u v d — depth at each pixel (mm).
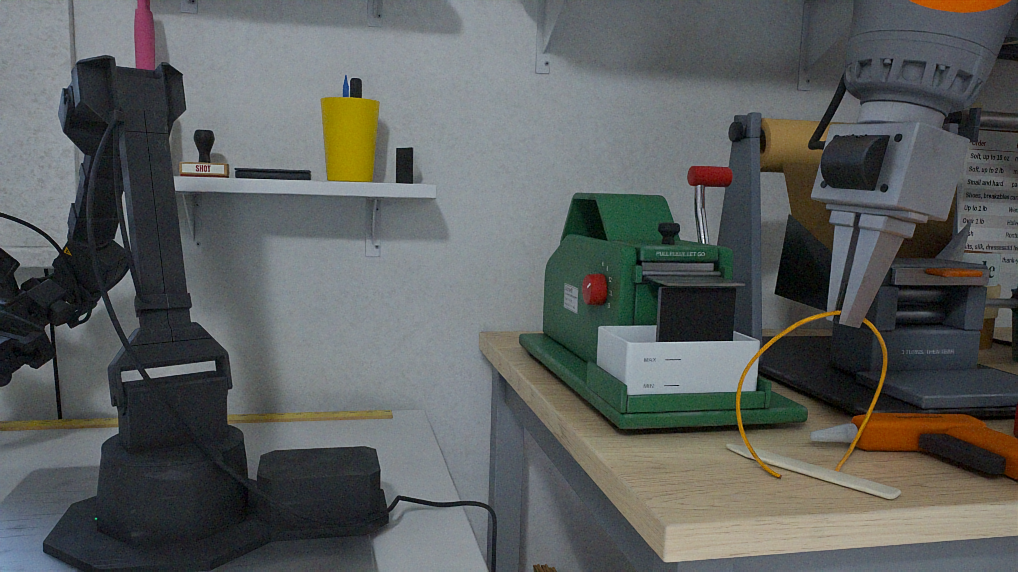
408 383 1210
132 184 728
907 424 686
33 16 1018
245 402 1162
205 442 735
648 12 1211
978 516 580
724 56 1247
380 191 1054
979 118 1109
